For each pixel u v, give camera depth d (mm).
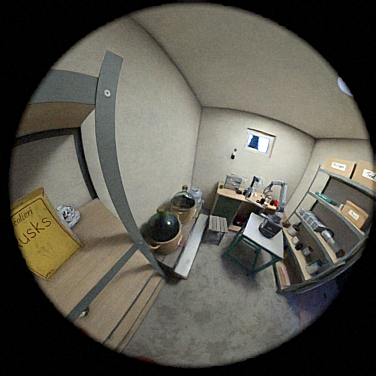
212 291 672
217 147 1566
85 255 111
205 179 1925
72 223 156
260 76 355
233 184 1447
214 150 1610
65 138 132
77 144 185
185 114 930
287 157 1111
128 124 385
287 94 382
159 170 829
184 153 1274
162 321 309
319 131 496
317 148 695
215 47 211
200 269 944
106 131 86
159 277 521
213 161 1705
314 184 773
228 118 1273
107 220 238
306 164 961
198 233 1236
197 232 1252
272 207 1105
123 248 177
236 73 425
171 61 361
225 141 1467
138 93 338
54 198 127
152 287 431
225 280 796
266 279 699
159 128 638
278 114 790
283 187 713
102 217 241
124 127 371
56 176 131
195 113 1183
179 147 1074
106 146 95
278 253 539
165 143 786
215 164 1714
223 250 1237
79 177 228
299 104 392
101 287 80
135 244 206
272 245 636
